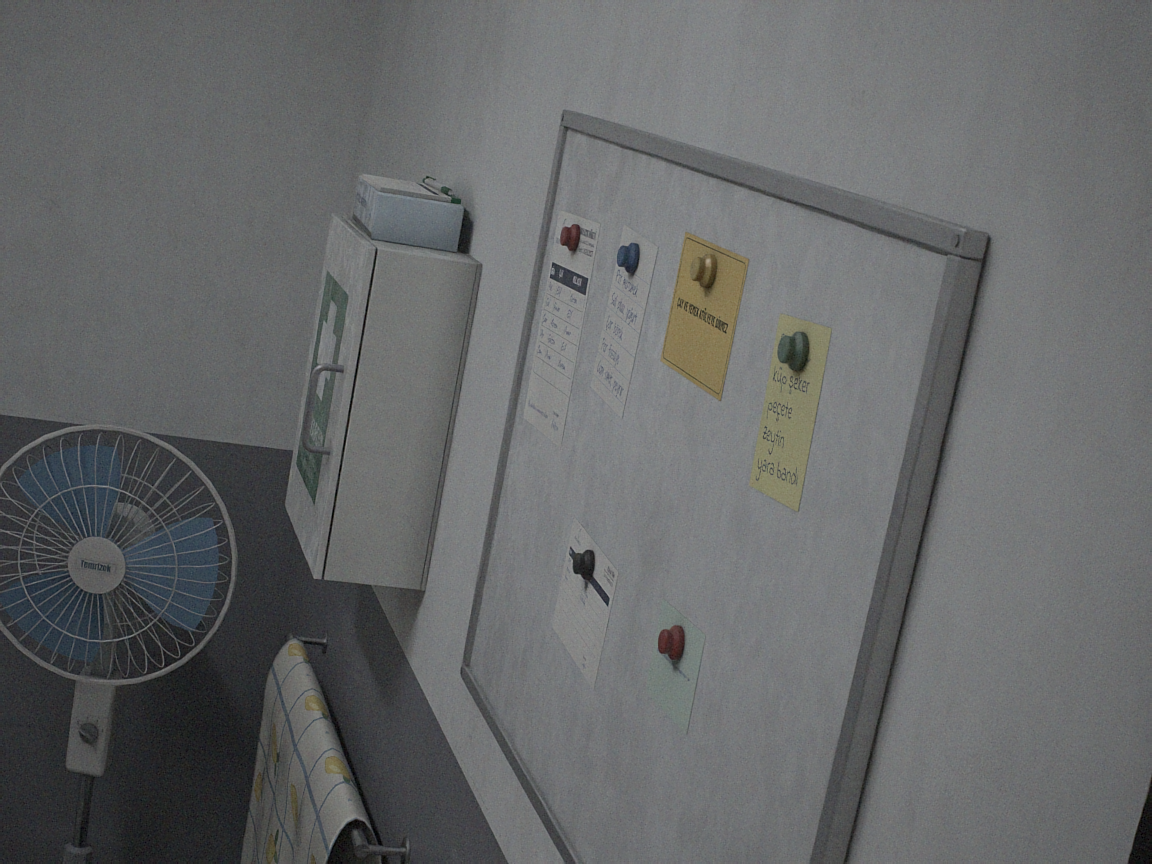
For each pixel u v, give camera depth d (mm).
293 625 3207
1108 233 918
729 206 1400
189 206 3149
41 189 3081
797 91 1330
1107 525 888
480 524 2050
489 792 1882
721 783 1277
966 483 1027
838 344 1183
